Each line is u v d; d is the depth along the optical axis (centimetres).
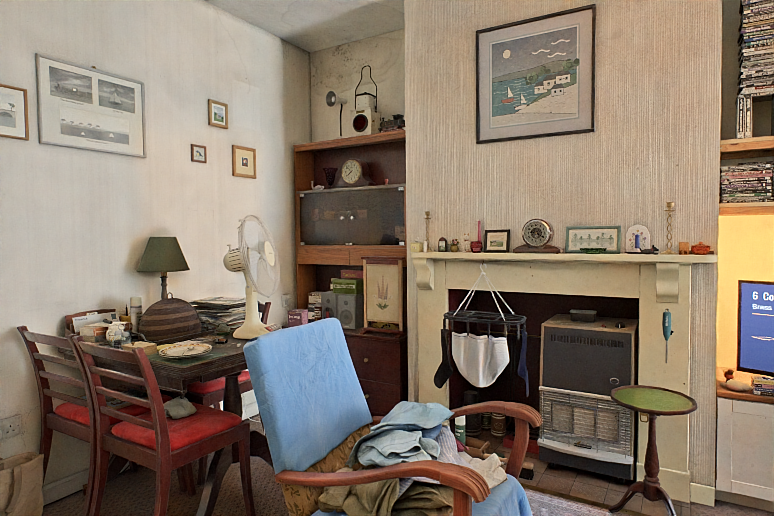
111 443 195.1
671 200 225.3
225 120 316.0
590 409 240.6
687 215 222.3
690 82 219.7
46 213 228.6
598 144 240.2
